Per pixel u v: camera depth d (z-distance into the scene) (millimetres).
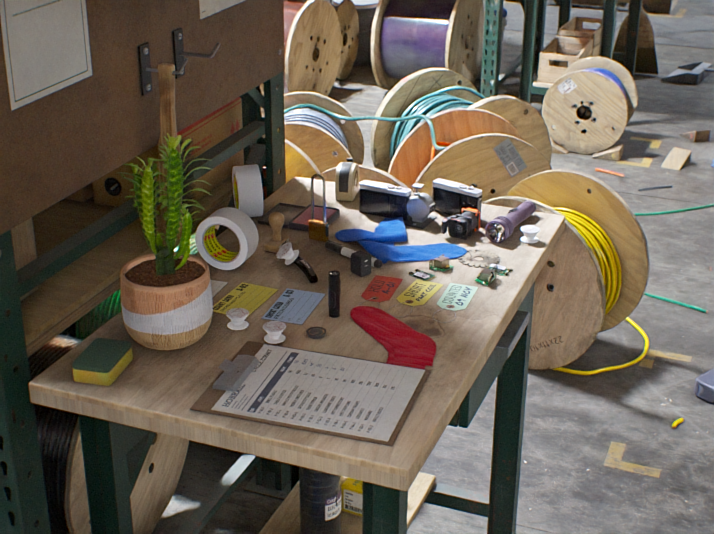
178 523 2927
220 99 2361
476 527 2919
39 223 2481
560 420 3374
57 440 2547
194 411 1760
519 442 2620
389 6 6189
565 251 3405
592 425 3350
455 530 2908
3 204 1758
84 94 1910
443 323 2027
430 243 2344
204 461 3176
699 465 3170
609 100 5363
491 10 5746
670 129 5865
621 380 3585
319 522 2510
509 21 8049
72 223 2482
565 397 3491
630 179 5203
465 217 2367
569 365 3668
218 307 2075
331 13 6120
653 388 3542
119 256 2327
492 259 2269
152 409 1764
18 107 1753
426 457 1703
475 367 1908
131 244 2382
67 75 1857
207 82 2298
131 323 1905
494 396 3494
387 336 1971
